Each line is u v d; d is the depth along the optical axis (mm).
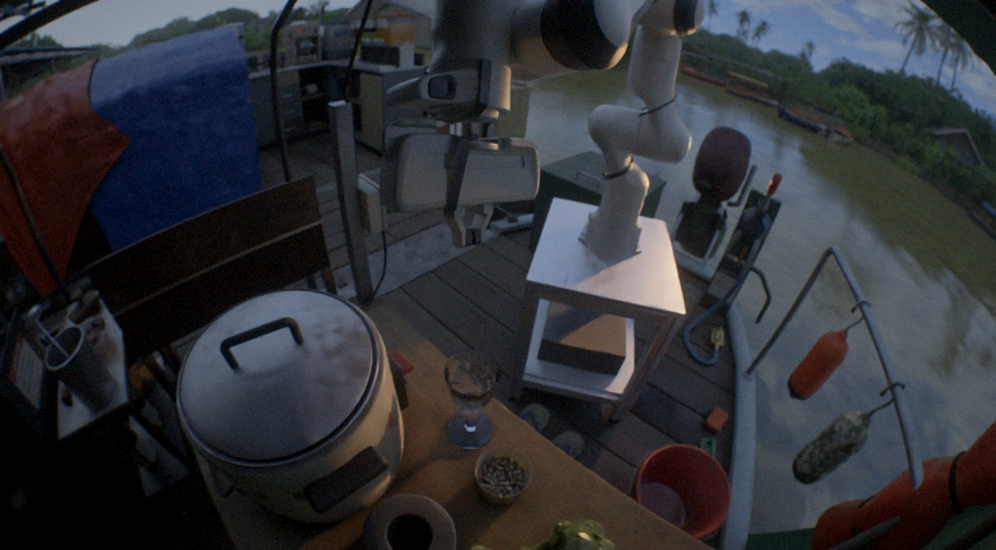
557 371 1100
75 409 334
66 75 893
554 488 443
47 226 831
